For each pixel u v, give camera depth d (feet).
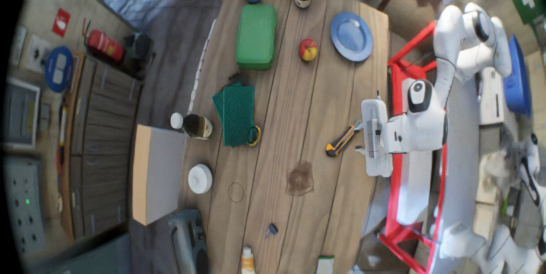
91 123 2.677
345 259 2.158
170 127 4.651
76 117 2.135
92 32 2.339
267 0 2.288
